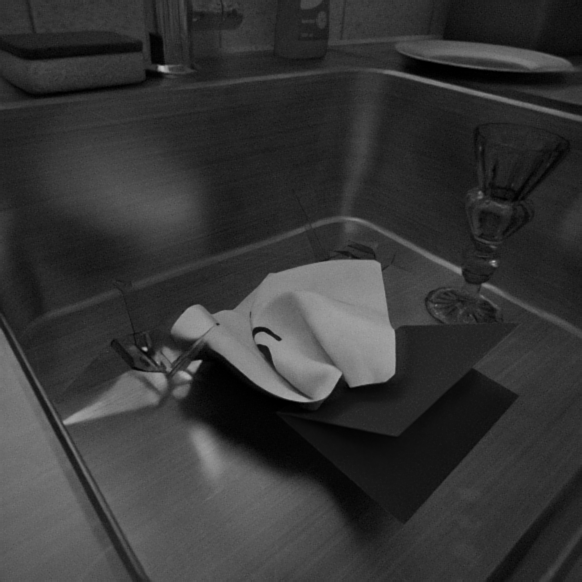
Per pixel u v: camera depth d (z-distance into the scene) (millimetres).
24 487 100
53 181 372
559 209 422
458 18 703
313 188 558
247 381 364
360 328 321
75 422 324
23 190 361
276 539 266
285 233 556
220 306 439
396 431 259
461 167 482
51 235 388
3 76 381
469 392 366
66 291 415
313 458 311
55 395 342
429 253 535
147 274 461
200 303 441
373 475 302
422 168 517
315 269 436
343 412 302
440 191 507
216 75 446
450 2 779
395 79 513
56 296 411
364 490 293
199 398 347
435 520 281
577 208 411
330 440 323
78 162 378
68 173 377
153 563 253
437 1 759
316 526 274
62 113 357
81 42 363
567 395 370
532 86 498
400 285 484
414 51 582
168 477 294
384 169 555
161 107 403
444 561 262
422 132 506
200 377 364
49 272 399
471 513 285
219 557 257
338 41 667
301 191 547
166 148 421
